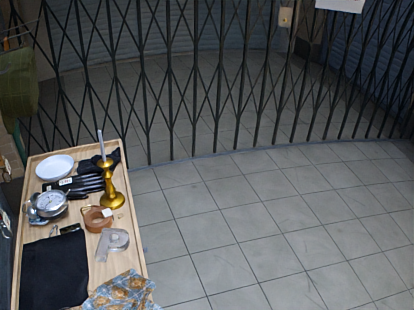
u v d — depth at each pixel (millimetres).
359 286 1842
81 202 1129
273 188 2286
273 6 1528
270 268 1925
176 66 3537
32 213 1027
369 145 2624
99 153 1279
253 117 2818
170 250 2017
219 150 2537
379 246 1996
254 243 2025
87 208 1112
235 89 3148
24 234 1065
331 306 1781
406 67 2476
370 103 3133
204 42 3638
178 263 1965
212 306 1809
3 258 1890
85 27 3120
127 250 1008
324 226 2089
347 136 2685
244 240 2040
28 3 2632
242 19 3406
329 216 2136
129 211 1094
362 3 1517
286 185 2302
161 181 2352
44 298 926
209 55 3755
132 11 3079
